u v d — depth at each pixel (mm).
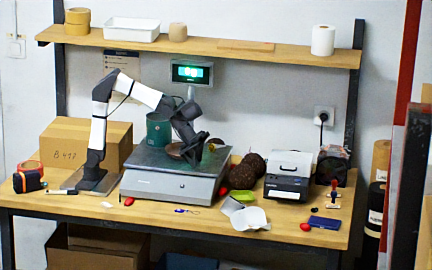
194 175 3422
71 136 3626
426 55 3545
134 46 3518
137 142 3947
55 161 3649
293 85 3704
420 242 1268
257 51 3469
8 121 4047
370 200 3352
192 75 3608
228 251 4040
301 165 3442
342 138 3739
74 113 3963
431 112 1323
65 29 3628
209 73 3590
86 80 3895
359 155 3749
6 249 3482
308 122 3746
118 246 3850
